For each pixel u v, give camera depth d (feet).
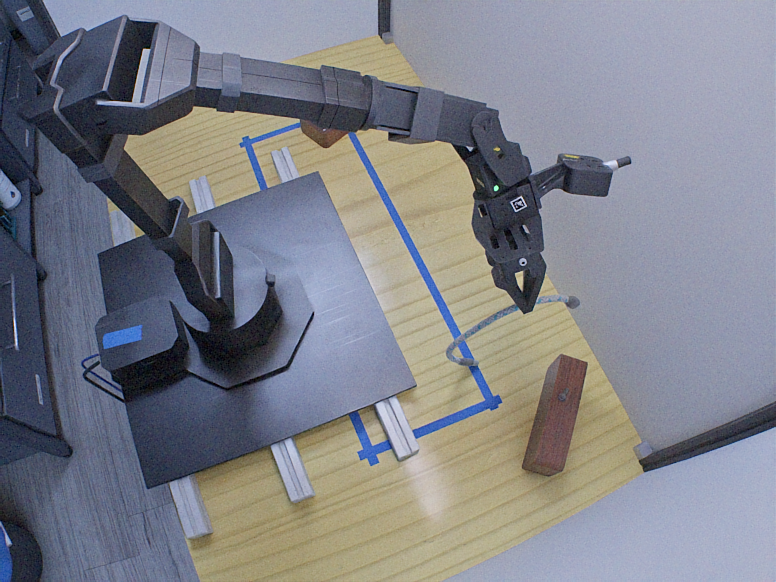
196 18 2.731
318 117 1.288
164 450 2.069
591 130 1.826
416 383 2.225
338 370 2.244
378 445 2.218
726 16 1.067
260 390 2.199
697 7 1.140
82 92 0.983
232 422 2.134
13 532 3.637
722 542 0.713
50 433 4.029
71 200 5.649
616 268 2.000
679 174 1.480
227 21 2.844
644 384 2.066
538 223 1.558
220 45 2.971
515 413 2.284
